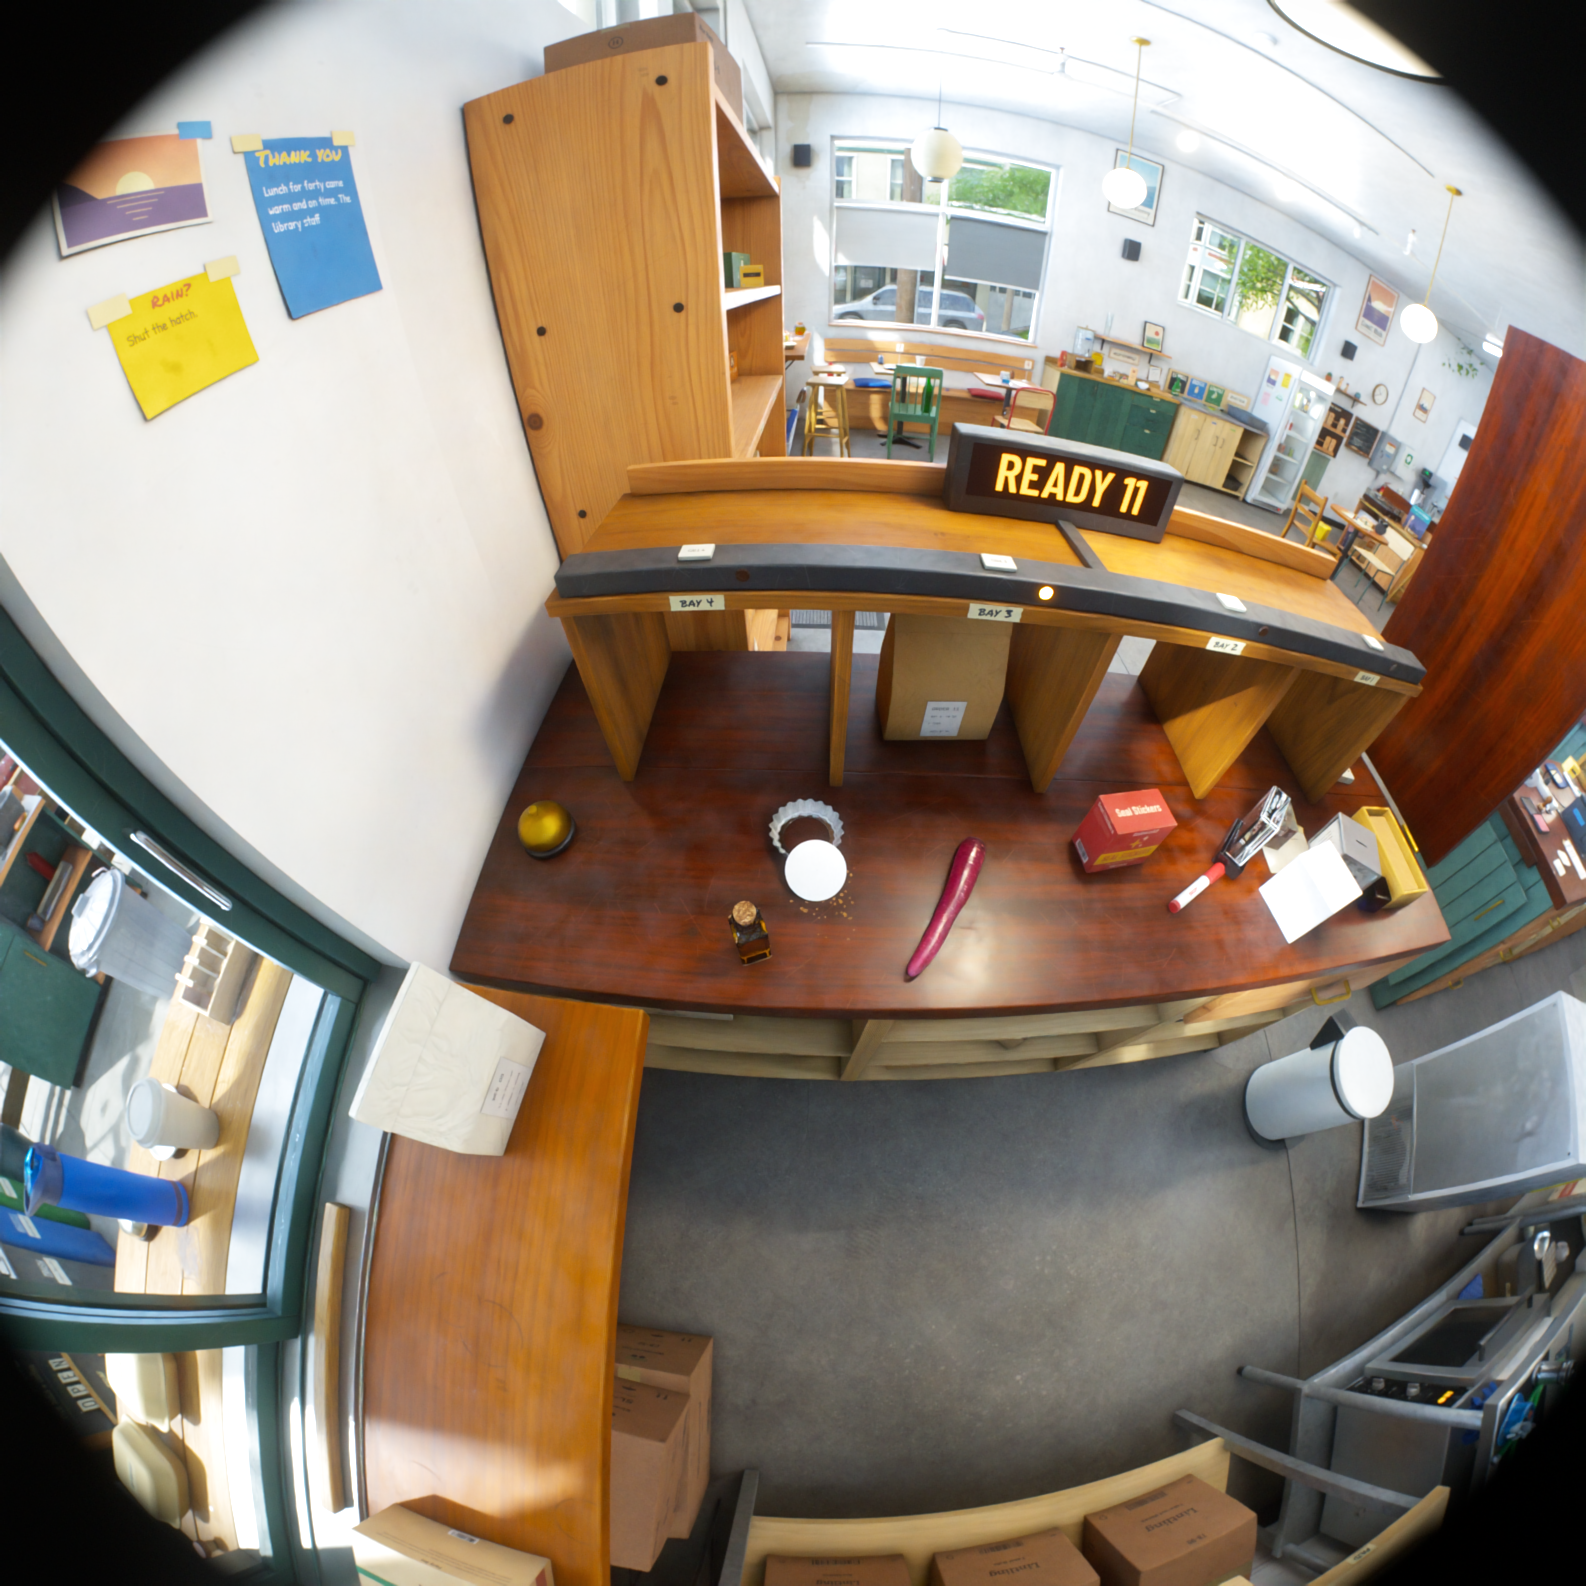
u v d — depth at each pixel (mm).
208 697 263
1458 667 531
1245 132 1054
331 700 408
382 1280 337
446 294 404
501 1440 249
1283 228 2129
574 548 855
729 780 788
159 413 147
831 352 4356
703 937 642
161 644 210
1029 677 787
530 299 500
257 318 190
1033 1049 1053
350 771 442
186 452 185
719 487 690
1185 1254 954
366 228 242
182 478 190
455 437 521
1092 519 631
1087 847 681
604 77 246
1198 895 658
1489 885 828
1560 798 755
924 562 503
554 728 859
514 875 690
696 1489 554
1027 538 614
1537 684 350
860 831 734
